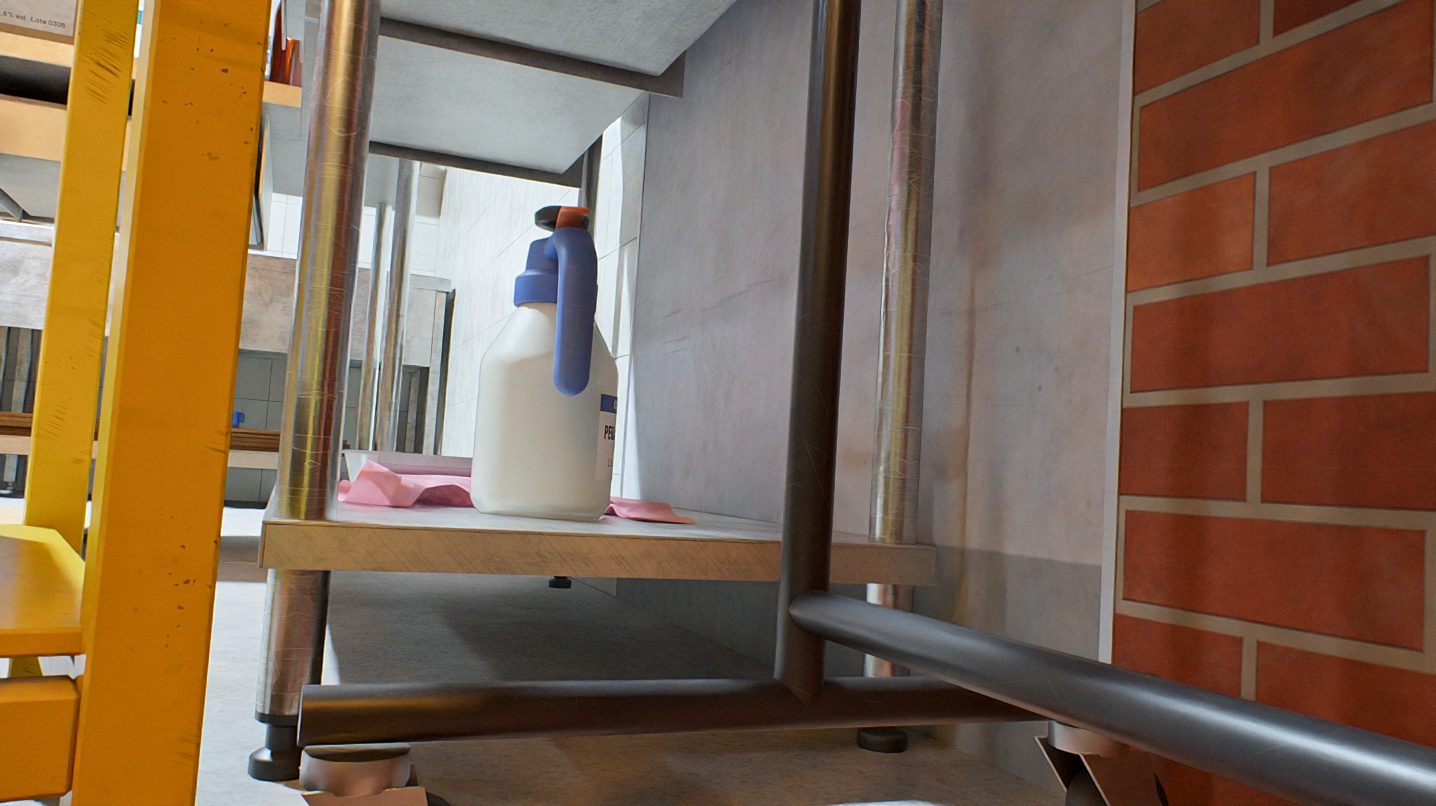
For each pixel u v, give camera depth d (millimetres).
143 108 291
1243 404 609
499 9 1152
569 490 884
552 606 1538
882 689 525
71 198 626
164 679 290
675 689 485
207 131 300
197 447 296
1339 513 548
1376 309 539
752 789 687
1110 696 313
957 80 912
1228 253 628
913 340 829
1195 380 643
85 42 632
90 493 3899
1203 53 659
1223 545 614
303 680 651
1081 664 332
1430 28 525
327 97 671
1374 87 550
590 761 729
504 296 2855
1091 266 737
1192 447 641
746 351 1288
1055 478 752
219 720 775
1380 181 543
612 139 1955
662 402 1564
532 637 1245
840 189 524
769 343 1228
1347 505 544
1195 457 638
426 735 440
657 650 1209
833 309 519
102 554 282
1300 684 560
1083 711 322
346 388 681
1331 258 565
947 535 868
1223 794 599
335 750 433
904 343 828
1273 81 609
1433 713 495
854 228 1061
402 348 1969
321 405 661
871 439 994
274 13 4211
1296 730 259
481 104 1460
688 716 482
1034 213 799
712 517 1147
